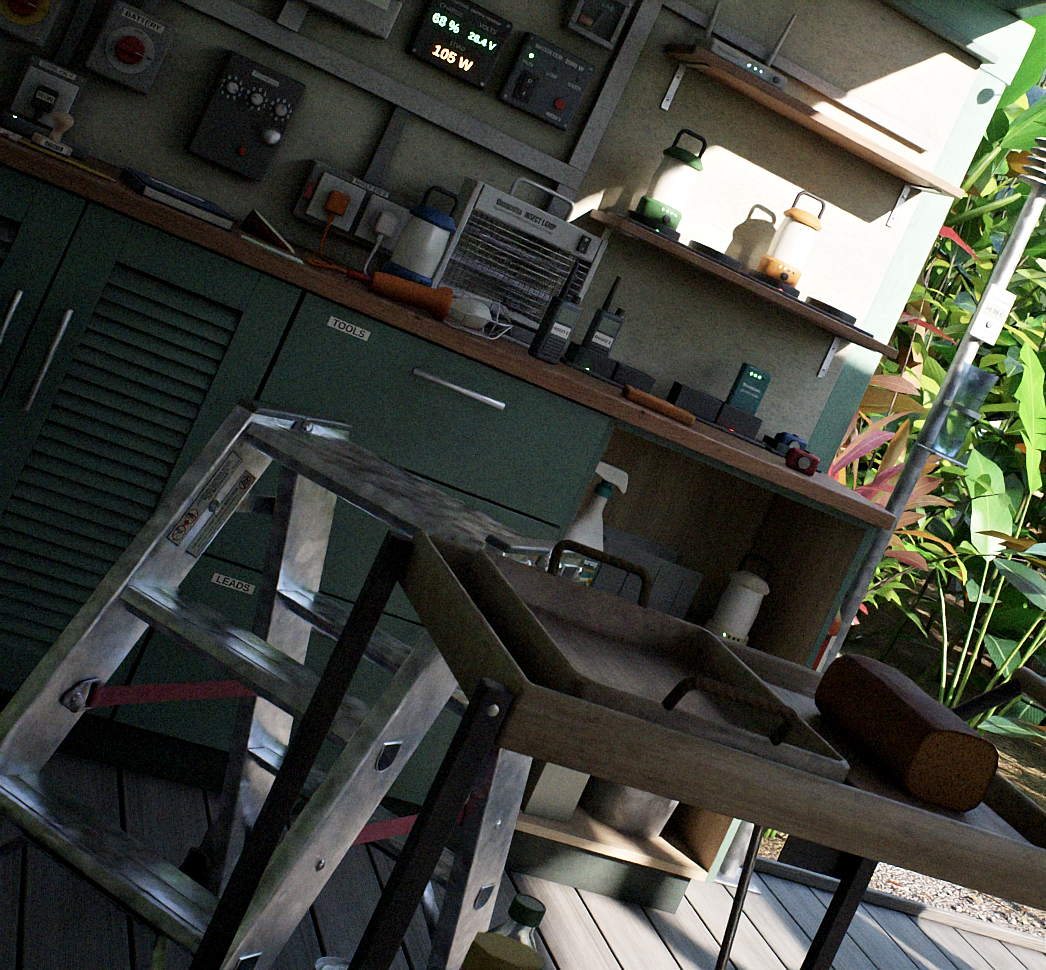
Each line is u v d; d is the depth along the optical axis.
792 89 3.384
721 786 1.244
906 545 6.951
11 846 1.821
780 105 3.246
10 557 2.562
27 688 1.866
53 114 2.795
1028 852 1.376
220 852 2.332
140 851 1.831
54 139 2.593
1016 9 3.555
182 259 2.572
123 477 2.605
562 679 1.233
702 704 1.474
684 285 3.375
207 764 2.797
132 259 2.543
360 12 2.932
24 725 1.858
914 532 6.199
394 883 1.161
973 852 1.352
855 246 3.513
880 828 1.310
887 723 1.479
